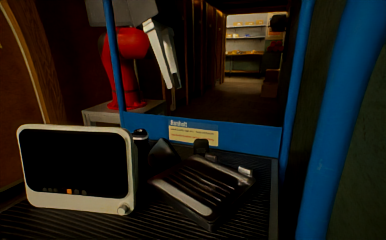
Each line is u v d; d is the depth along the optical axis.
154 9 0.374
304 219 0.196
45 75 1.501
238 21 7.874
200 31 4.719
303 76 1.164
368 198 0.325
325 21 0.778
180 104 4.220
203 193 0.392
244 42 8.037
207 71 5.548
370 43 0.137
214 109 3.837
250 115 3.458
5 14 1.407
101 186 0.371
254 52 7.808
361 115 0.376
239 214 0.383
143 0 0.382
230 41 8.192
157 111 1.188
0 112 1.409
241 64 8.342
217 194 0.409
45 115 1.556
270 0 4.948
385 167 0.293
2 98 1.411
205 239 0.334
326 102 0.160
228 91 5.452
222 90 5.598
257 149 0.588
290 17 3.382
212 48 5.379
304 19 0.460
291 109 0.529
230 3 5.201
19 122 1.503
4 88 1.415
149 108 1.111
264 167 0.533
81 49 1.902
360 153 0.362
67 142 0.362
